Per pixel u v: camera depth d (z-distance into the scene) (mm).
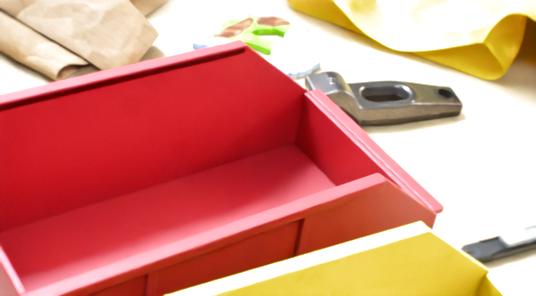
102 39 525
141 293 329
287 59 549
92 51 524
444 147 515
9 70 520
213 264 342
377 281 353
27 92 382
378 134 516
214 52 423
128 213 437
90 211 435
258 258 356
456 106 532
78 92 393
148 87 413
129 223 432
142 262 317
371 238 340
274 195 460
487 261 448
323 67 562
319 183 471
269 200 457
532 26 632
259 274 319
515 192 492
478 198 484
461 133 527
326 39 587
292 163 481
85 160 419
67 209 432
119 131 420
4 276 310
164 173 453
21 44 517
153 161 444
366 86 527
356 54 578
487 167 505
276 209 346
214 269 345
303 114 479
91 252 415
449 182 491
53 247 415
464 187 490
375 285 354
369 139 449
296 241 363
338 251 333
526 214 479
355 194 360
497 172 503
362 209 376
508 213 478
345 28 601
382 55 581
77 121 403
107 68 523
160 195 450
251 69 442
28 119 388
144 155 438
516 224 472
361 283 348
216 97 441
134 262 316
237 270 353
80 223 429
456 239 458
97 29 526
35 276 401
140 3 584
